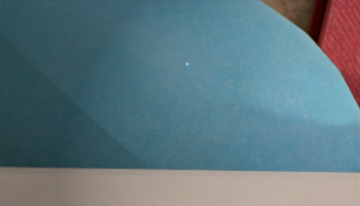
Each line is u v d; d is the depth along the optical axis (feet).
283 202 0.317
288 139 0.436
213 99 0.426
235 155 0.424
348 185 0.337
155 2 0.449
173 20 0.443
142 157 0.418
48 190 0.314
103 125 0.422
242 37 0.448
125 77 0.426
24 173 0.329
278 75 0.445
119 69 0.428
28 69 0.440
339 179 0.342
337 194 0.328
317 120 0.451
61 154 0.428
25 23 0.451
